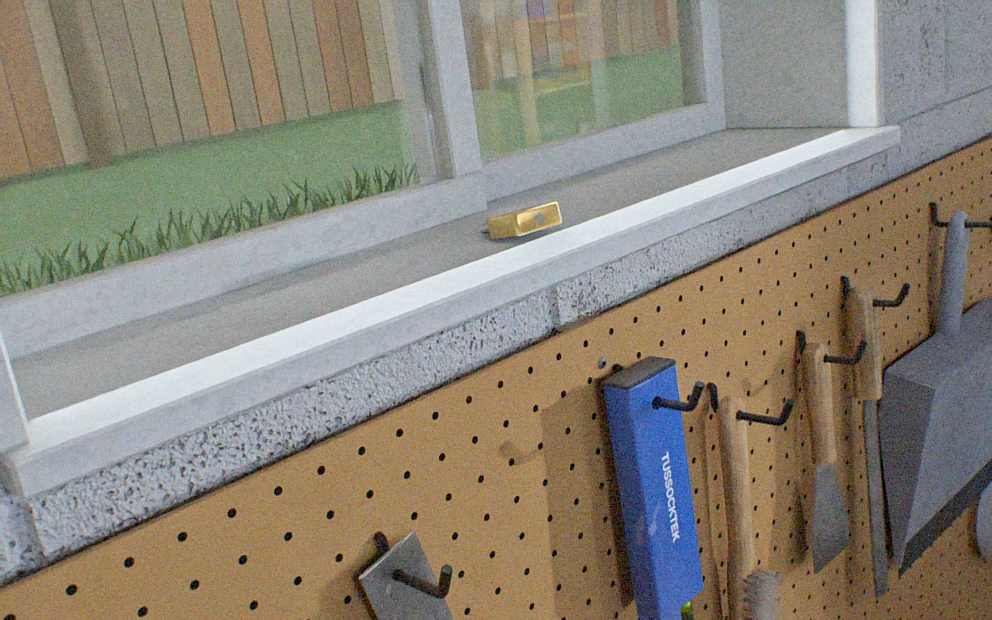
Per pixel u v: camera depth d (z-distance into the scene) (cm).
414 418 53.1
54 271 222.5
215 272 61.5
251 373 46.8
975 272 105.5
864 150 86.2
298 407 50.7
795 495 83.8
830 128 94.0
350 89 551.2
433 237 70.3
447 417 54.8
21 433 41.1
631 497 63.5
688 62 103.5
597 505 65.1
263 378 47.1
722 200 72.1
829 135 90.2
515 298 58.4
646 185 78.6
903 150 95.2
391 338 52.3
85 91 449.0
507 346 60.8
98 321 56.8
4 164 431.2
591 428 63.7
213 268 61.4
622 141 91.0
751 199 74.7
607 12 691.1
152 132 477.0
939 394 88.5
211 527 45.4
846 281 84.3
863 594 95.9
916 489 92.0
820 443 81.0
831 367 85.5
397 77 572.4
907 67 93.7
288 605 48.9
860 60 90.0
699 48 98.5
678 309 68.7
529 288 59.1
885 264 90.3
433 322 54.2
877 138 87.7
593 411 63.6
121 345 54.0
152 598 43.8
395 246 69.1
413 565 52.7
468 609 57.9
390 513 52.8
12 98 431.4
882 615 99.6
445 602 54.7
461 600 57.4
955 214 93.3
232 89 501.5
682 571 66.2
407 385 55.6
